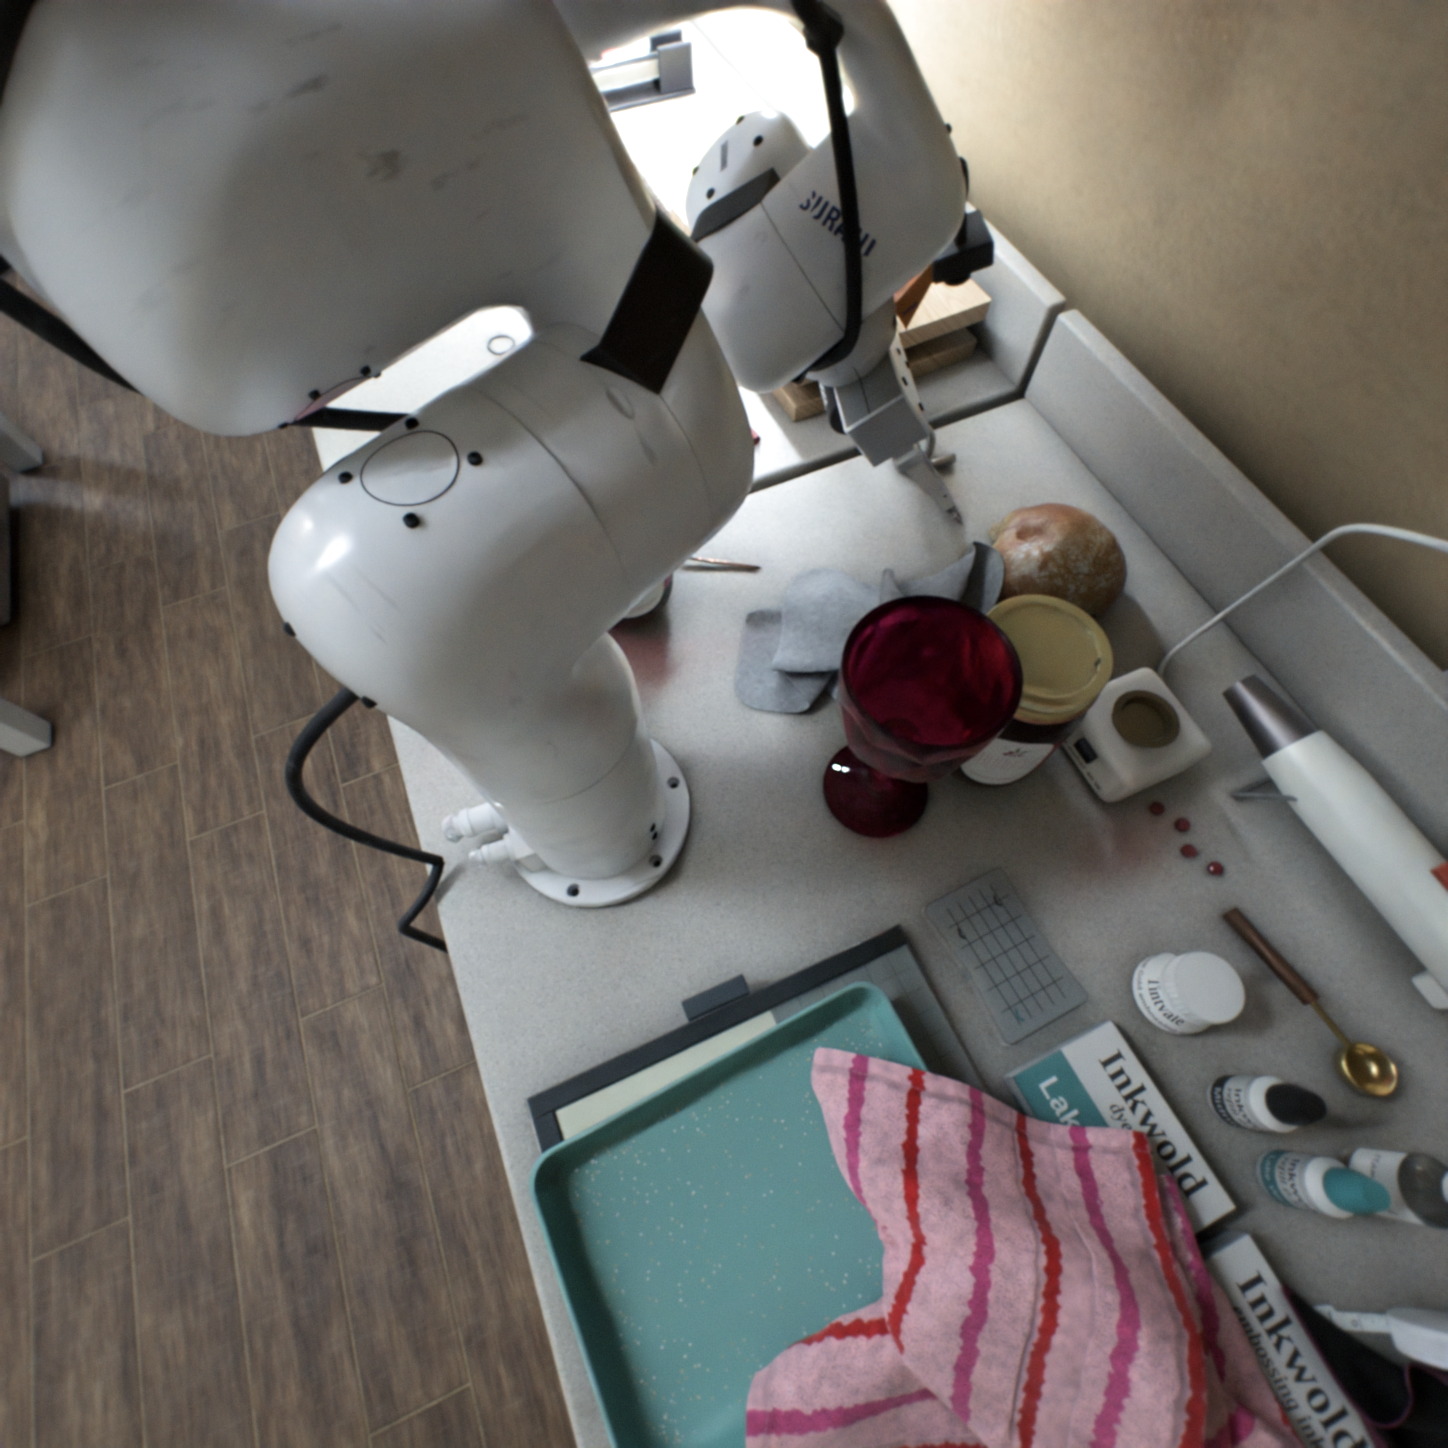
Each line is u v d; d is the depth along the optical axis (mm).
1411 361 412
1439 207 377
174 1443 1053
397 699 221
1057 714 389
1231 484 504
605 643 329
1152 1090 399
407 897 1389
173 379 185
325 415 255
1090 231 573
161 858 1434
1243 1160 400
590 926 463
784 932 458
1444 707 429
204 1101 1245
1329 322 443
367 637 207
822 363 414
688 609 566
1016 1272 323
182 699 1589
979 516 599
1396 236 398
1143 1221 351
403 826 1451
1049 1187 359
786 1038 412
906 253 341
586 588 234
